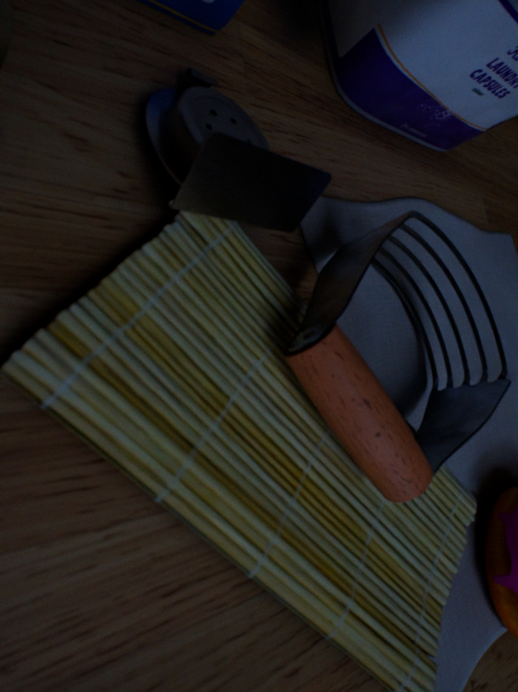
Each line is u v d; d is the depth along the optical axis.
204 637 0.170
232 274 0.204
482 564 0.297
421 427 0.266
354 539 0.216
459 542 0.263
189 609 0.169
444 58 0.274
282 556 0.186
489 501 0.319
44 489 0.147
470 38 0.260
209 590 0.175
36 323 0.156
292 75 0.280
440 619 0.242
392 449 0.196
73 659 0.142
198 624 0.169
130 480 0.165
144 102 0.205
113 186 0.186
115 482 0.161
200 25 0.232
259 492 0.188
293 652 0.193
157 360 0.170
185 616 0.167
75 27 0.190
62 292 0.164
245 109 0.246
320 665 0.200
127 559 0.158
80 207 0.175
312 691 0.195
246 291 0.207
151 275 0.177
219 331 0.192
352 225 0.284
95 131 0.186
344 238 0.276
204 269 0.192
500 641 0.292
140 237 0.189
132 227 0.187
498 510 0.299
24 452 0.145
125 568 0.157
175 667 0.161
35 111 0.172
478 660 0.271
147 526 0.165
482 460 0.325
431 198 0.363
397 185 0.333
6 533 0.138
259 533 0.182
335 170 0.287
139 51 0.209
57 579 0.144
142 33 0.212
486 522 0.311
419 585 0.239
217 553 0.181
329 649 0.205
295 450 0.207
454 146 0.386
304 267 0.249
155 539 0.166
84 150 0.181
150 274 0.177
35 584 0.140
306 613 0.190
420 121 0.336
